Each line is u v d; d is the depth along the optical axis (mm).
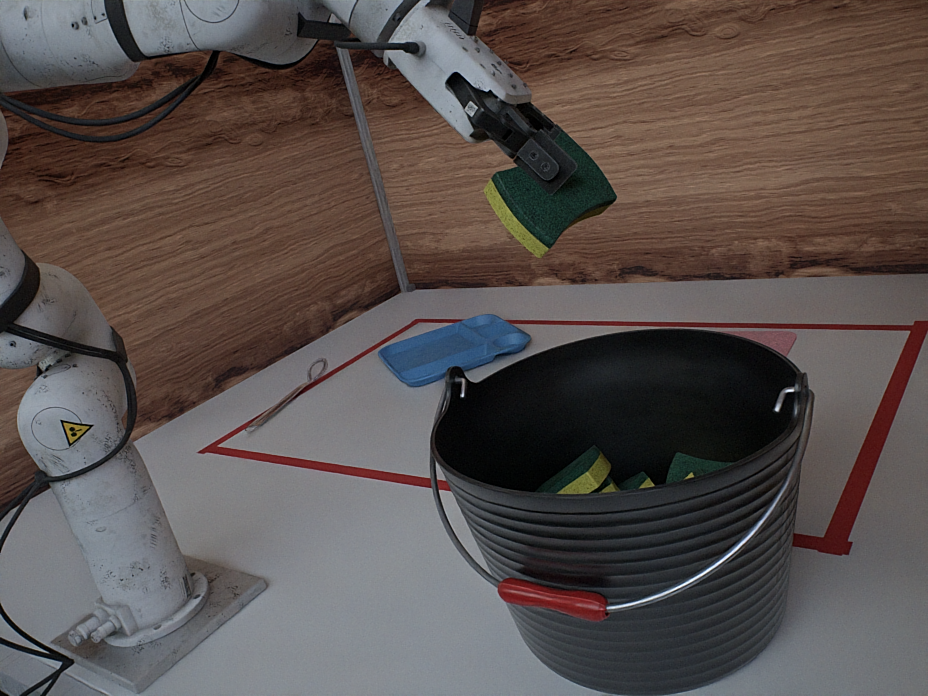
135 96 1548
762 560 635
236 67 1735
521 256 1928
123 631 899
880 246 1469
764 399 761
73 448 826
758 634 672
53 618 1015
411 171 2016
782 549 658
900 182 1410
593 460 799
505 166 1854
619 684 673
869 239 1475
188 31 585
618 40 1591
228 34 585
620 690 677
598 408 884
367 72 1971
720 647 652
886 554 781
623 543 591
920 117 1355
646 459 885
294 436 1395
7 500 1368
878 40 1345
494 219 1930
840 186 1467
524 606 689
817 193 1494
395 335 1817
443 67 588
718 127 1548
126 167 1534
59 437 818
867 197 1449
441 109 598
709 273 1676
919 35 1310
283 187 1843
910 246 1441
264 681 811
